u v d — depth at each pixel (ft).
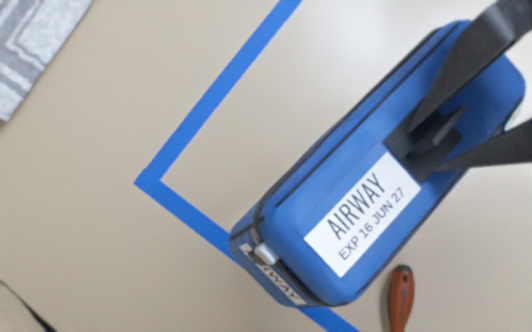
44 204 2.042
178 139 2.051
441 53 1.125
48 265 2.020
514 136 0.895
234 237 1.205
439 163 1.051
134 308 1.999
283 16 2.085
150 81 2.075
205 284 2.002
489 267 1.984
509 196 2.006
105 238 2.025
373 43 2.069
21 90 2.004
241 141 2.047
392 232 1.009
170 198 2.033
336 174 1.004
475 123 1.098
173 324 1.991
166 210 2.030
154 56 2.083
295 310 1.986
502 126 1.151
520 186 2.008
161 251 2.016
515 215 1.999
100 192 2.041
